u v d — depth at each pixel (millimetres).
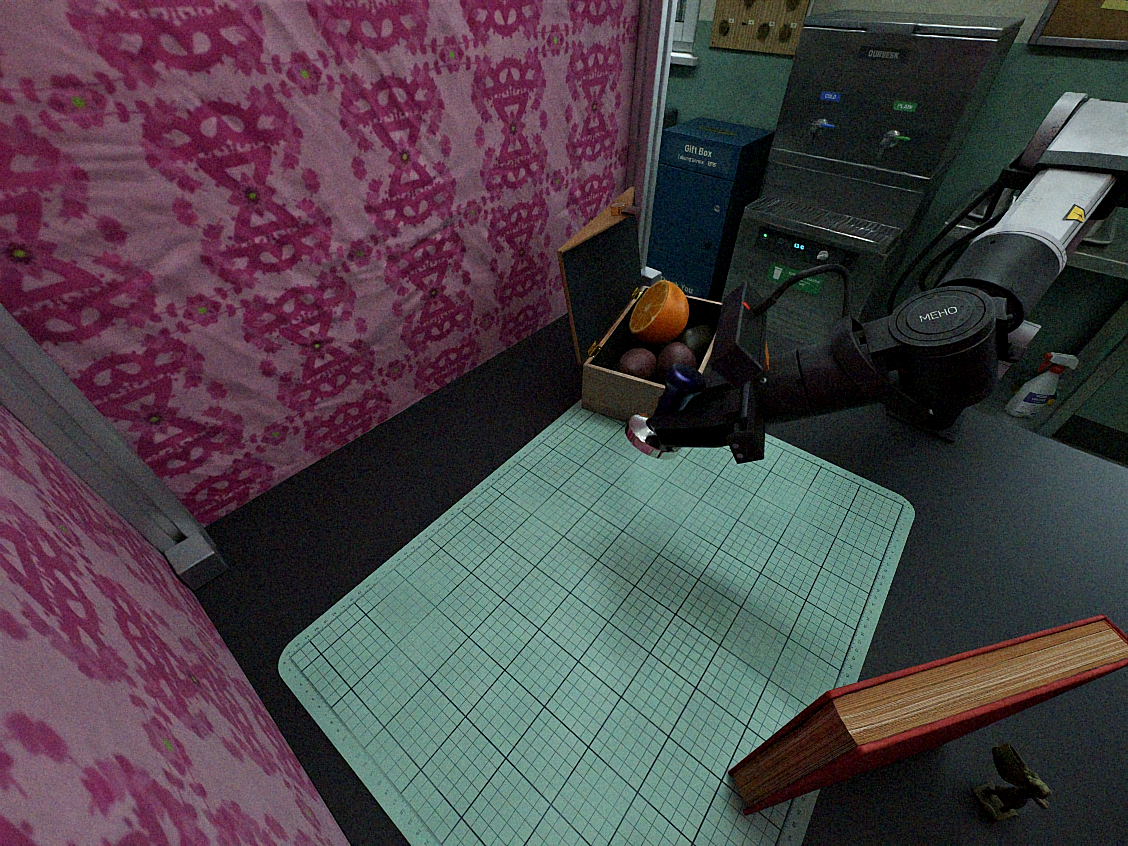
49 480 347
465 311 742
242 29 412
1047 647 287
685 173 2119
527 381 790
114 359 448
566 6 634
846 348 359
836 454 678
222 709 328
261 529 585
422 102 550
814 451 682
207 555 520
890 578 541
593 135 776
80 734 167
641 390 666
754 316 392
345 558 557
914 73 1427
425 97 550
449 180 620
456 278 700
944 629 504
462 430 708
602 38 702
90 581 277
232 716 337
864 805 400
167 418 503
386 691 456
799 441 696
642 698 452
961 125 1488
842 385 366
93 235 401
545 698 452
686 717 442
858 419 729
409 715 442
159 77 389
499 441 692
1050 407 1793
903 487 637
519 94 640
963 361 328
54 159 368
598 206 866
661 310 730
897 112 1495
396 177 567
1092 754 428
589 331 691
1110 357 1470
